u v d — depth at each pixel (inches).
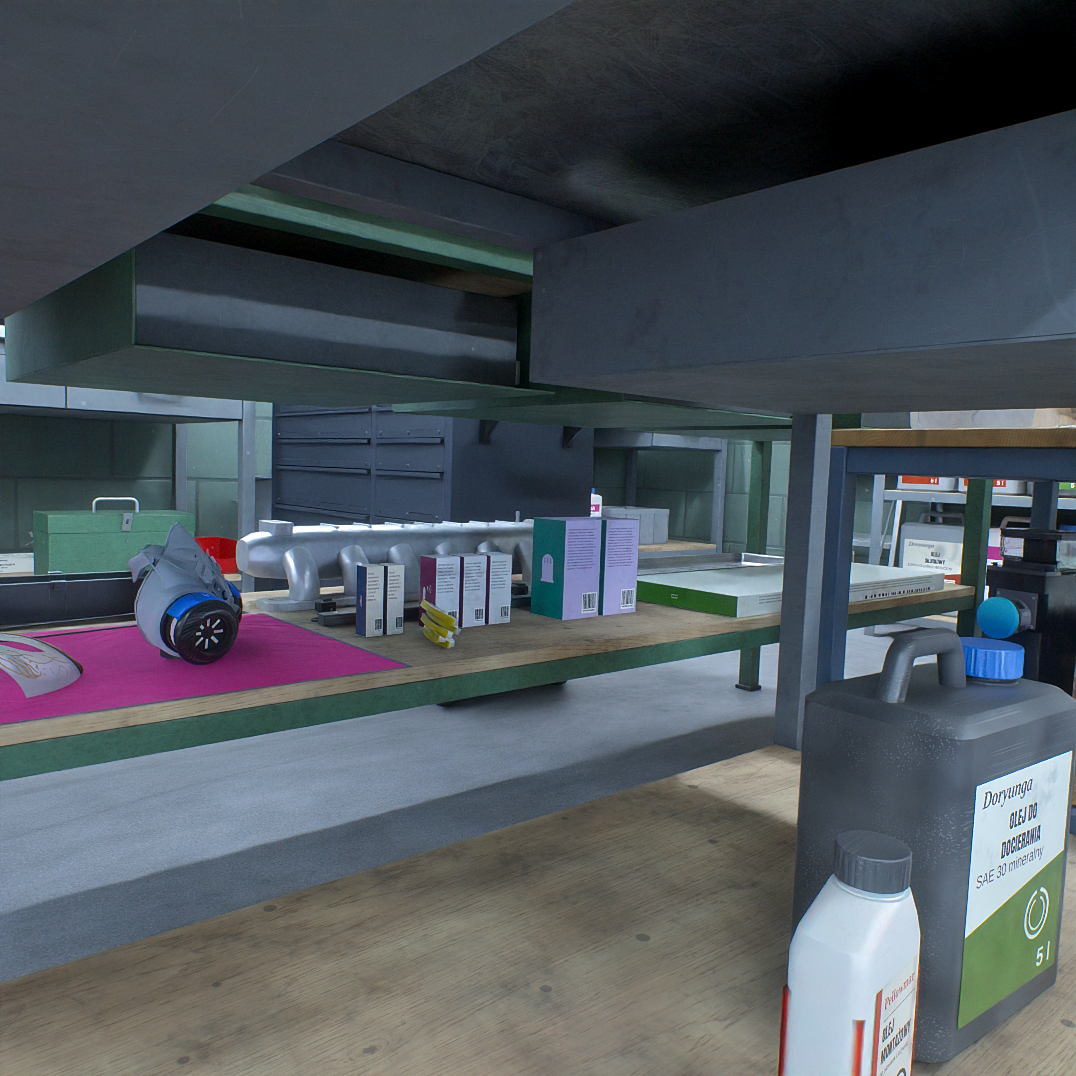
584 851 34.95
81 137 9.60
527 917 29.66
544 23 20.22
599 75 22.78
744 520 171.15
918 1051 22.49
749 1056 22.96
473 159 29.36
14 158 10.37
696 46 21.05
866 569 73.68
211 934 27.91
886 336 23.68
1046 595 48.80
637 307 30.51
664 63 21.99
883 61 21.47
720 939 28.70
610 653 46.64
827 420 48.07
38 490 117.33
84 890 46.20
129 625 42.03
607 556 53.55
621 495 190.72
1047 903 25.27
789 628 49.06
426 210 30.39
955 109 24.08
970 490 75.98
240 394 51.01
